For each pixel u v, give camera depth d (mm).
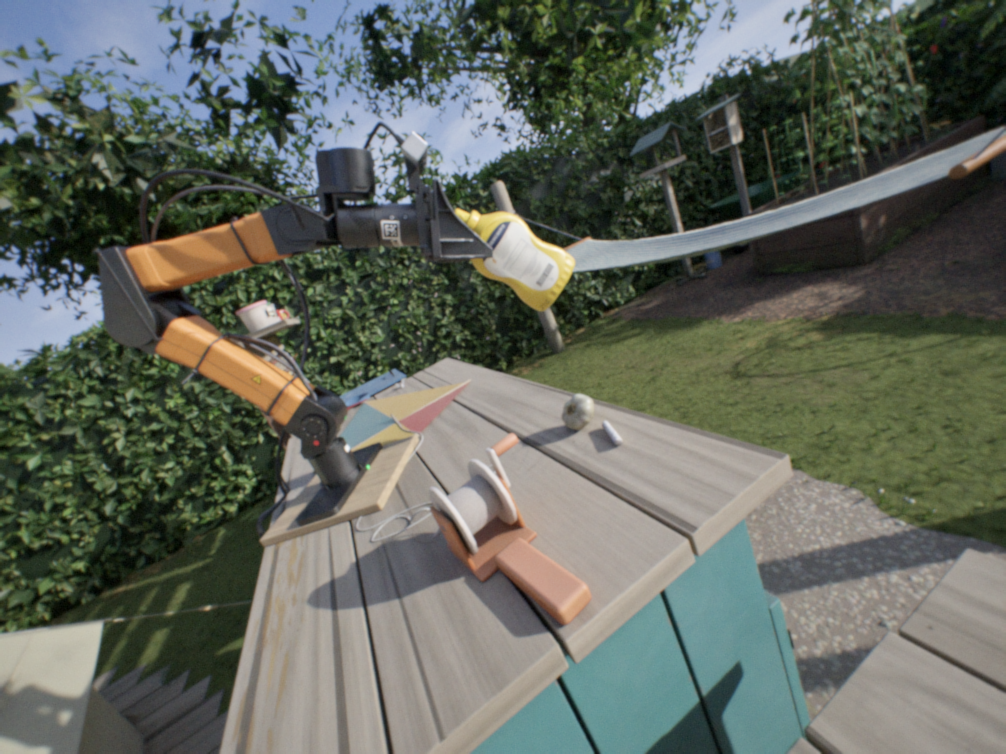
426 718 282
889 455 1432
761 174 5276
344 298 3481
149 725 1654
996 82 3522
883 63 3126
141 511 3181
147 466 3152
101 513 3079
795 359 2220
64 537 2978
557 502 438
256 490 3484
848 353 2077
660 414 2256
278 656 394
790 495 1444
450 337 3940
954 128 3492
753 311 3028
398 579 426
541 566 341
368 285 3607
